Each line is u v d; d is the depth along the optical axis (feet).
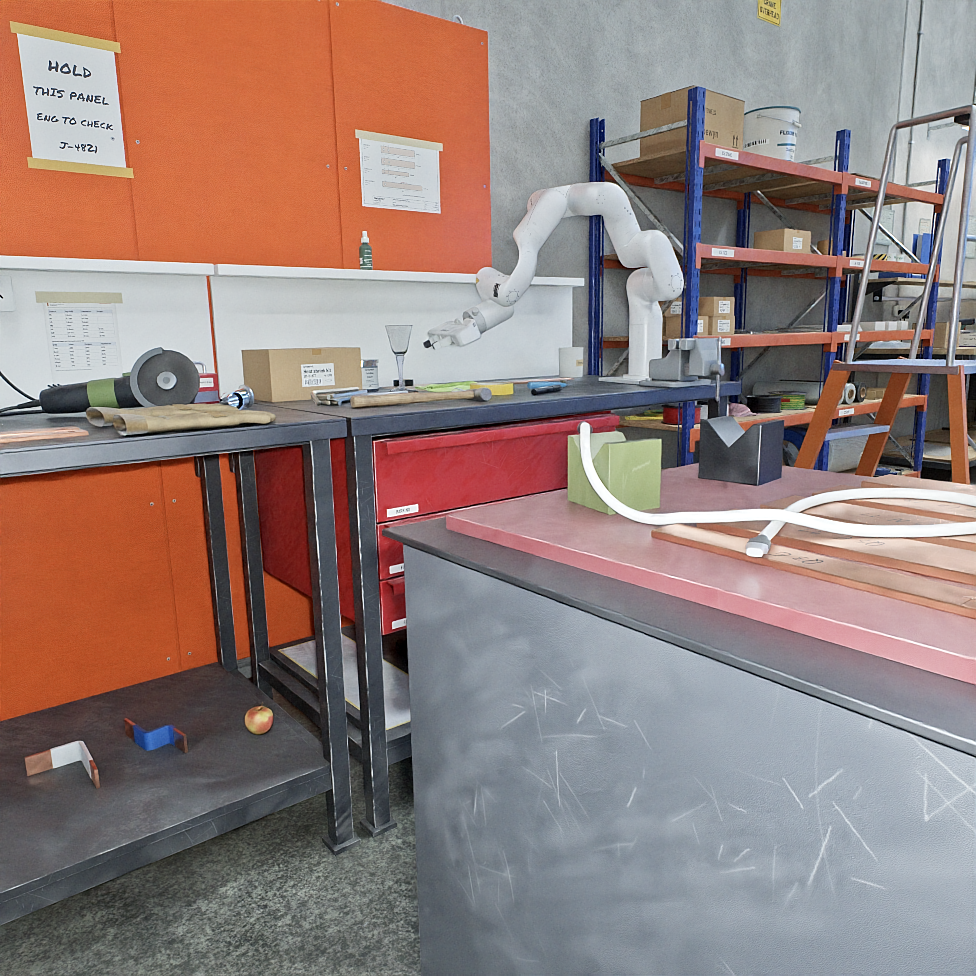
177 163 6.768
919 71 17.643
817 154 15.565
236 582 7.655
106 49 6.307
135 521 6.978
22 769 5.133
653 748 1.391
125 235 6.593
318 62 7.419
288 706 7.332
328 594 4.930
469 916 1.981
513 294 6.726
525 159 11.011
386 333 7.367
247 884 4.960
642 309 7.256
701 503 2.063
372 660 5.212
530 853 1.733
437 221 8.500
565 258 11.754
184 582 7.334
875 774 1.068
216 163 6.970
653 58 12.308
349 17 7.546
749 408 13.110
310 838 5.403
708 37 13.043
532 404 5.647
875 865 1.086
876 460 11.876
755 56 13.894
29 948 4.471
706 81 13.171
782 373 15.915
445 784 1.985
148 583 7.128
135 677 7.177
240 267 6.232
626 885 1.498
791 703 1.156
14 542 6.406
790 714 1.160
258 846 5.328
